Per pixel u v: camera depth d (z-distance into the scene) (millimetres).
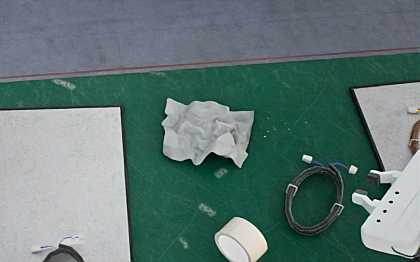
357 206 1605
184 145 1676
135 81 1807
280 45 2898
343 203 1610
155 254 1560
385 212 1106
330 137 1702
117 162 1673
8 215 1610
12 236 1582
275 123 1728
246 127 1689
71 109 1756
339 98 1760
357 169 1655
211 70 1818
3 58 2909
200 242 1572
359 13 2974
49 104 1779
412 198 1111
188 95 1779
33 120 1743
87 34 2961
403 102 1736
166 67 2858
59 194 1634
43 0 3068
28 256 1556
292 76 1800
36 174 1663
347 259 1540
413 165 1158
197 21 2979
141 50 2908
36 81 1817
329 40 2904
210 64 2859
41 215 1607
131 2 3046
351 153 1677
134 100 1777
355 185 1633
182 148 1672
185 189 1642
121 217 1598
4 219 1605
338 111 1740
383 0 3007
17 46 2939
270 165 1668
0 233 1587
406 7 2983
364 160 1666
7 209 1618
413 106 1713
